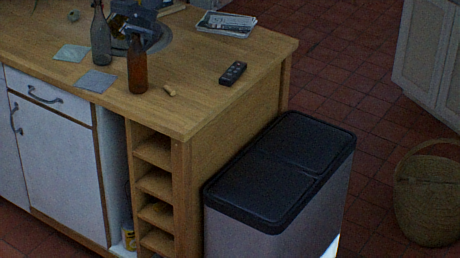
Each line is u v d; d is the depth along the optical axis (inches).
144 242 96.08
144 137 88.16
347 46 165.65
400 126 140.72
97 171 93.26
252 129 96.22
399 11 181.06
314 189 88.48
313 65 158.24
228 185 87.85
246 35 95.62
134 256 100.95
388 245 114.44
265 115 98.20
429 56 133.65
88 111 87.69
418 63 136.99
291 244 89.26
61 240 113.76
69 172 97.45
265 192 86.78
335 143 95.13
